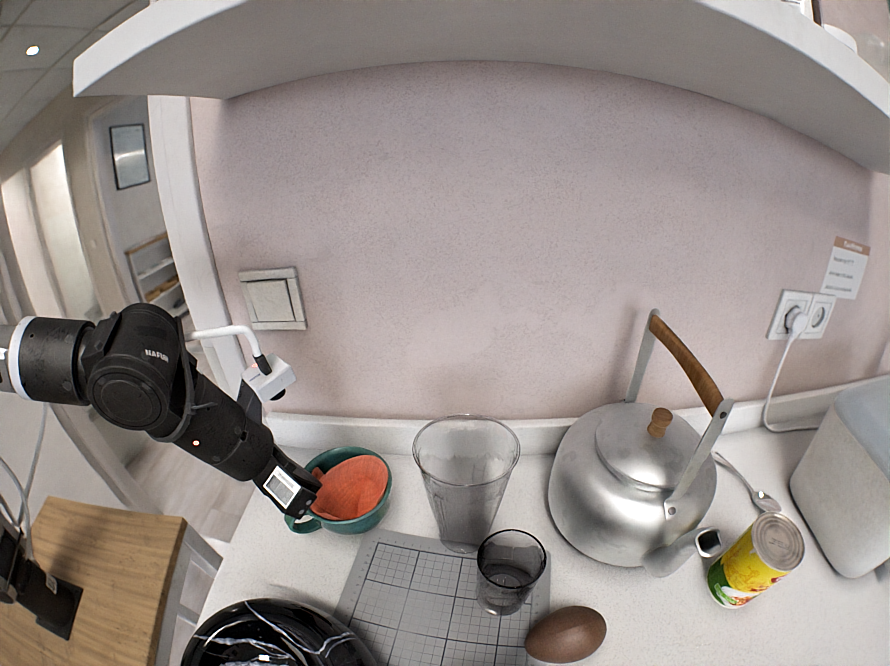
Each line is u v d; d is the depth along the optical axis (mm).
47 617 119
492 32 188
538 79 273
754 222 323
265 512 382
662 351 421
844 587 171
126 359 142
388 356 434
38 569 146
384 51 225
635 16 127
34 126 1213
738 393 459
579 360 430
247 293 385
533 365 435
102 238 1839
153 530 324
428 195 337
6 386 96
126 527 313
